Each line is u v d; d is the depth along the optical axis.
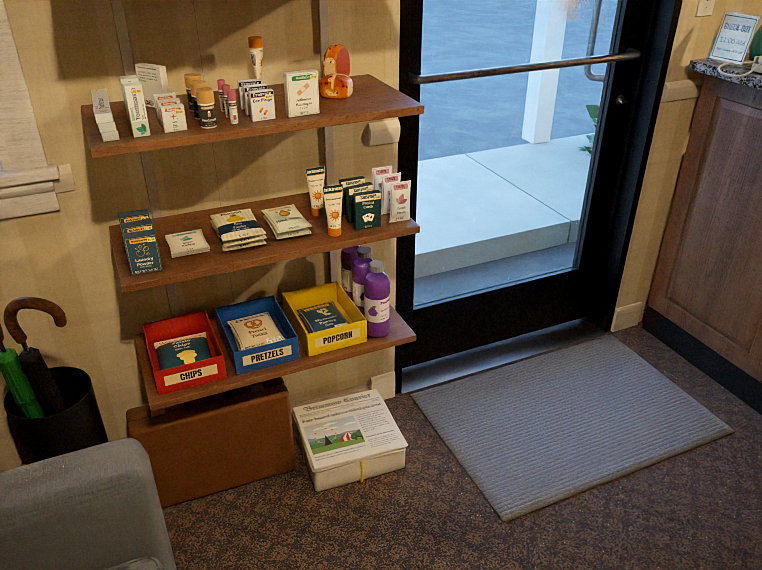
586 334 2.673
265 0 1.562
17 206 1.539
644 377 2.437
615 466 2.066
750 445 2.152
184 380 1.614
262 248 1.547
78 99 1.500
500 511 1.918
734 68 2.040
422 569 1.764
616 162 2.412
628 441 2.158
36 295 1.673
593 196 2.453
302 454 2.119
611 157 2.397
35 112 1.477
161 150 1.629
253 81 1.443
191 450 1.854
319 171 1.654
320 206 1.686
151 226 1.463
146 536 1.320
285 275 1.945
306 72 1.386
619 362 2.513
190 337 1.775
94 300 1.742
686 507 1.939
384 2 1.680
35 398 1.538
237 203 1.776
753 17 1.999
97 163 1.582
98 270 1.708
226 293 1.893
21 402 1.520
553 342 2.626
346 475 1.980
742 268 2.211
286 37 1.622
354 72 1.736
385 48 1.739
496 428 2.212
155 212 1.683
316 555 1.801
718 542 1.836
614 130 2.341
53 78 1.460
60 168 1.546
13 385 1.475
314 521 1.896
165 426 1.783
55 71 1.455
